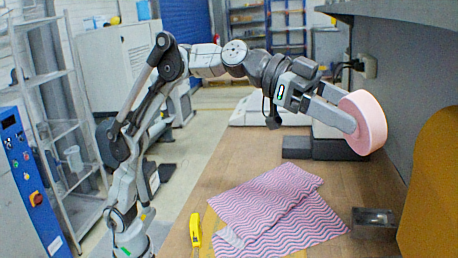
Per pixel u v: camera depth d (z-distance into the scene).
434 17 0.166
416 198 0.314
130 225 0.607
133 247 0.606
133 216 0.612
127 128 0.477
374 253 0.499
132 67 2.578
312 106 0.294
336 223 0.593
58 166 1.987
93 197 2.132
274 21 6.685
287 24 6.524
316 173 0.792
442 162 0.249
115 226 0.580
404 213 0.352
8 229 1.087
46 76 1.628
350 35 1.259
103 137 2.392
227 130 1.162
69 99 2.154
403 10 0.225
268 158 0.907
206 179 0.833
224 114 4.049
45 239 1.343
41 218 1.328
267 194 0.728
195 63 0.386
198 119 3.978
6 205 1.089
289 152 0.875
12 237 1.106
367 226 0.523
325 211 0.636
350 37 1.262
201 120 3.926
